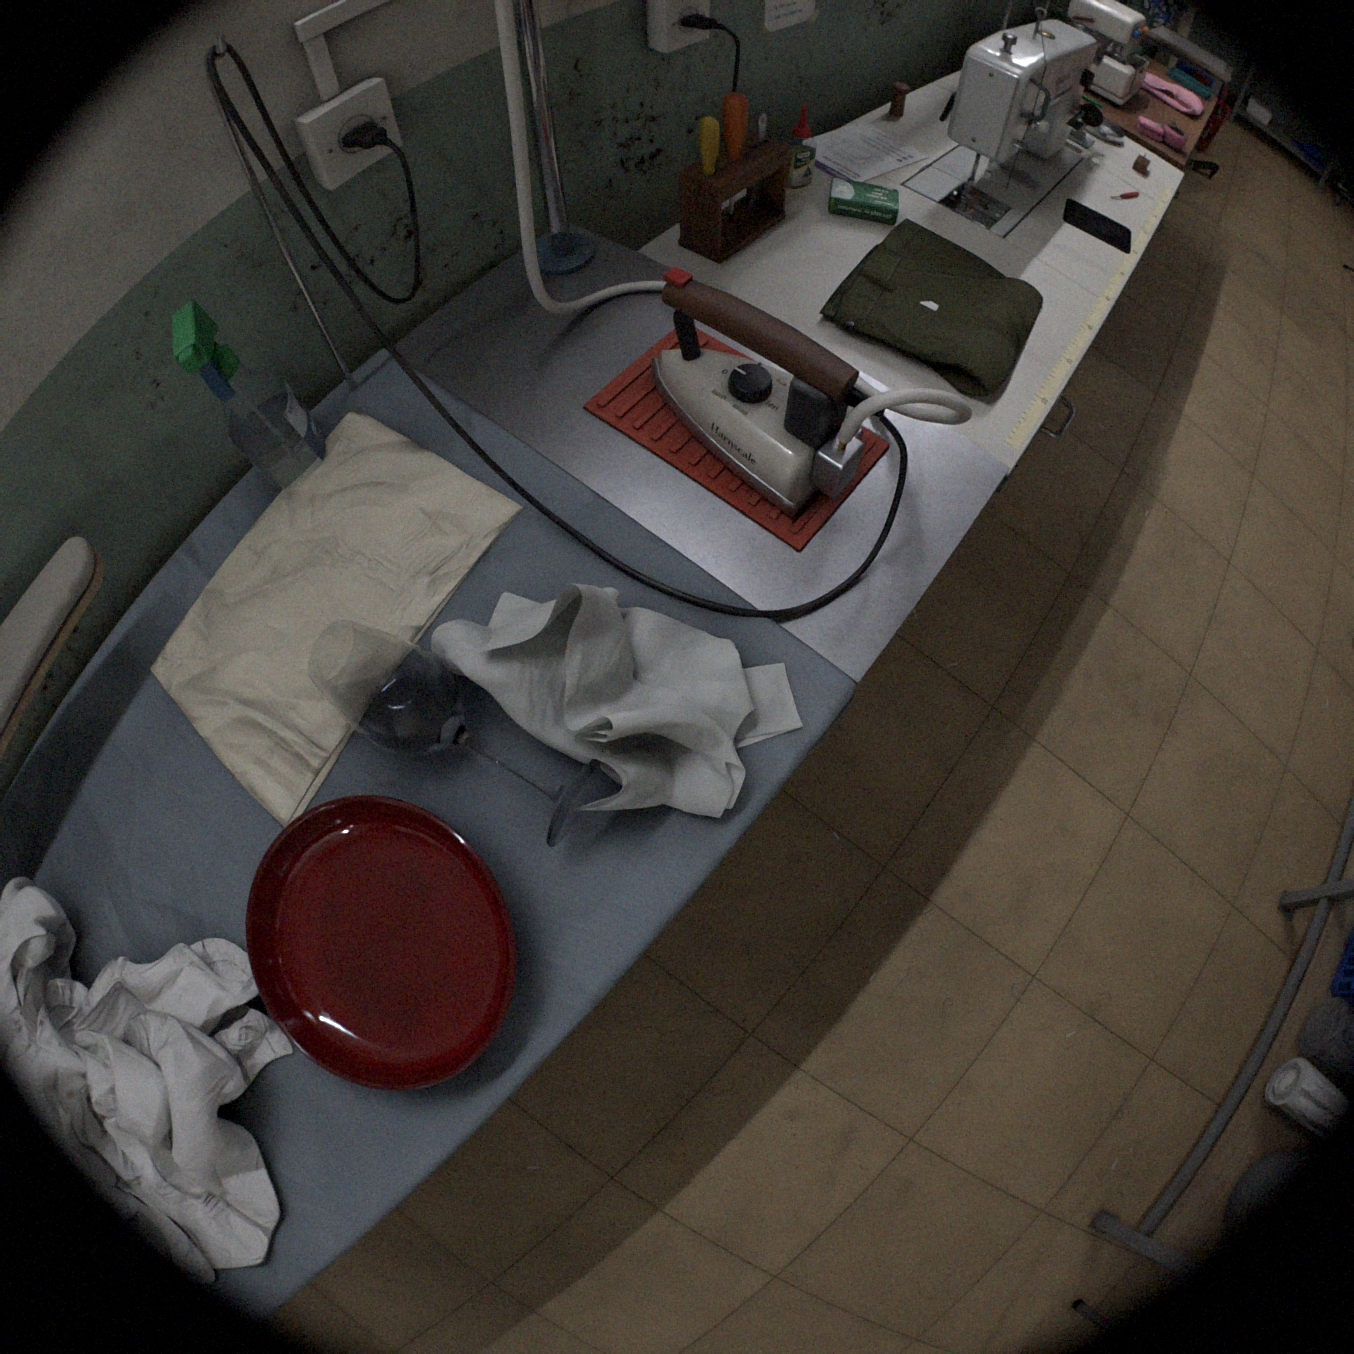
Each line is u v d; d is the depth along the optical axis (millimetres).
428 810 536
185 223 451
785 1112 1152
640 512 644
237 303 565
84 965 463
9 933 388
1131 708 1434
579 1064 1191
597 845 527
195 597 606
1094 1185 1030
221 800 533
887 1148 1113
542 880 517
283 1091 441
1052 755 1401
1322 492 1682
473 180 705
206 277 512
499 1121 1140
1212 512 1632
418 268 624
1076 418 1732
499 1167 1100
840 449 578
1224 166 2542
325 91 459
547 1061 1192
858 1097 1158
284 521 626
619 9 641
